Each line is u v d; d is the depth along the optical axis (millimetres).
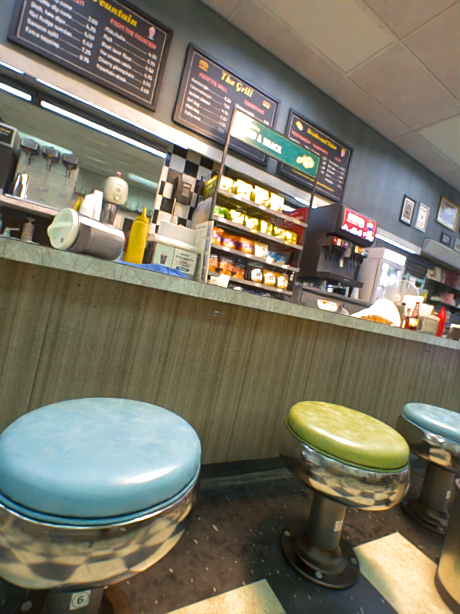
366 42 2734
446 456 1151
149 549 482
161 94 2609
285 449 906
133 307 979
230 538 953
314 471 816
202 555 871
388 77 3062
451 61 2735
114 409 705
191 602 736
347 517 1178
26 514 433
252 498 1166
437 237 4899
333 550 930
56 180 2391
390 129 3856
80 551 429
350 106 3600
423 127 3679
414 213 4533
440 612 857
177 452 583
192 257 1297
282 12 2626
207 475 1181
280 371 1309
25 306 837
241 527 1008
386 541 1093
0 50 2071
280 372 1309
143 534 473
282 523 1068
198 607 728
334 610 794
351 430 899
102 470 484
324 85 3357
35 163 2314
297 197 3431
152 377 1035
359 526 1141
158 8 2524
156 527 490
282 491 1252
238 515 1060
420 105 3342
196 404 1128
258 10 2653
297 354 1346
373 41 2709
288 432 929
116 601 690
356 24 2588
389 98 3339
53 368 887
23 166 2280
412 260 5064
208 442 1171
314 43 2861
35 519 432
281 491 1250
